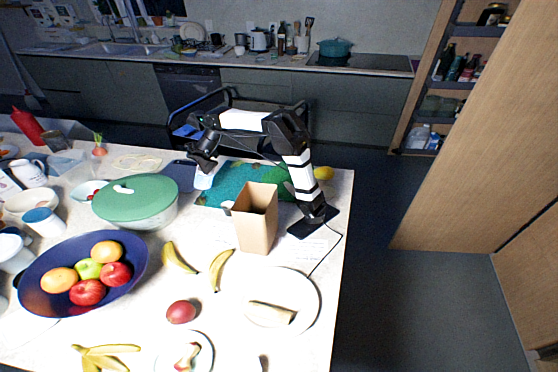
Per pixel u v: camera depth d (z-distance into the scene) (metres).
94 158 1.337
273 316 0.723
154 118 3.111
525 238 1.529
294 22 2.534
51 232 0.949
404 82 2.312
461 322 1.572
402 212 2.240
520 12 0.813
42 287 0.727
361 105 2.539
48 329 0.730
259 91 2.624
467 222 1.582
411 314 1.607
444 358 1.431
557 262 1.293
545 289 1.329
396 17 2.487
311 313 0.748
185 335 0.706
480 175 1.306
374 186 2.485
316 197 0.936
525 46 0.880
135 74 2.731
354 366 1.403
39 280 0.750
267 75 2.490
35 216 0.911
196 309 0.774
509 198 1.410
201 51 2.758
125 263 0.823
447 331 1.534
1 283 0.831
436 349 1.464
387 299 1.678
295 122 0.784
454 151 1.211
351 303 1.659
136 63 2.638
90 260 0.812
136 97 2.939
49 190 1.072
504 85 0.978
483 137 1.147
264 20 2.706
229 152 1.813
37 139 1.389
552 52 0.888
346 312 1.617
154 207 0.897
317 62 2.478
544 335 1.283
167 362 0.667
